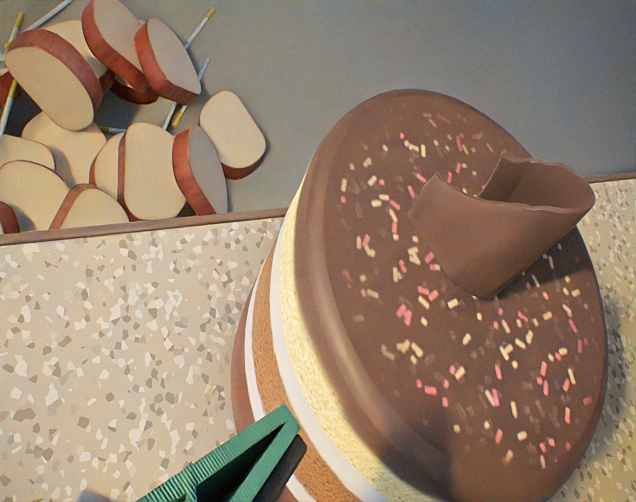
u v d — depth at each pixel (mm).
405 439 115
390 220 134
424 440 116
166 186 1149
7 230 957
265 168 1352
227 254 201
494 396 126
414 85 1654
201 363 183
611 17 2191
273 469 63
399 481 122
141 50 1192
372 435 118
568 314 143
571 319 143
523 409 128
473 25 1862
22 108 1182
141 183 1117
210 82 1385
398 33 1712
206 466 56
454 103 157
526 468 122
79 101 1091
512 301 138
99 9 1157
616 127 1943
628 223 290
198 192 1139
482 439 121
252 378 160
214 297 193
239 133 1313
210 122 1294
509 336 134
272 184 1343
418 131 148
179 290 190
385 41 1677
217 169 1237
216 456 57
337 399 121
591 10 2158
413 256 132
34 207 1028
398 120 147
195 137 1167
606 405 241
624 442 237
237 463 62
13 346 165
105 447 165
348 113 144
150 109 1294
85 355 172
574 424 131
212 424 178
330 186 131
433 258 134
